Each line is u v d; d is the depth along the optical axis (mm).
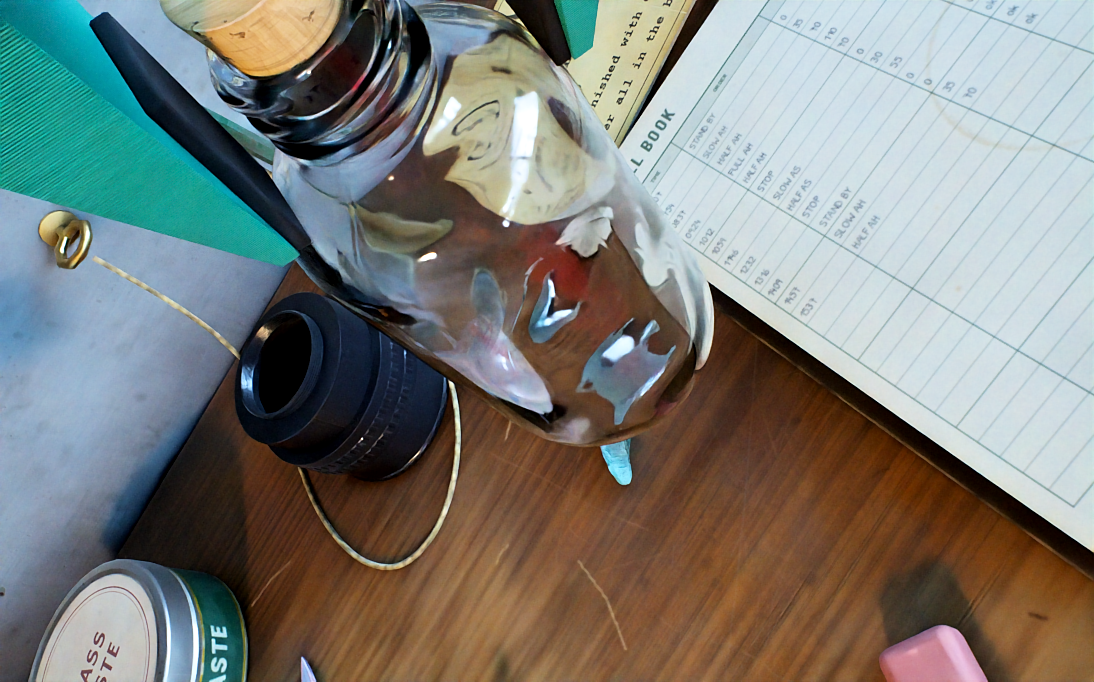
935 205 331
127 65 99
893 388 322
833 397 344
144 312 513
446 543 425
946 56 344
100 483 541
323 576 461
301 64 107
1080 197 307
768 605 337
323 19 105
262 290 544
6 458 507
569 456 400
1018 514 299
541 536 397
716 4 406
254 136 420
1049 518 288
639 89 429
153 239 500
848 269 342
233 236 115
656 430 380
